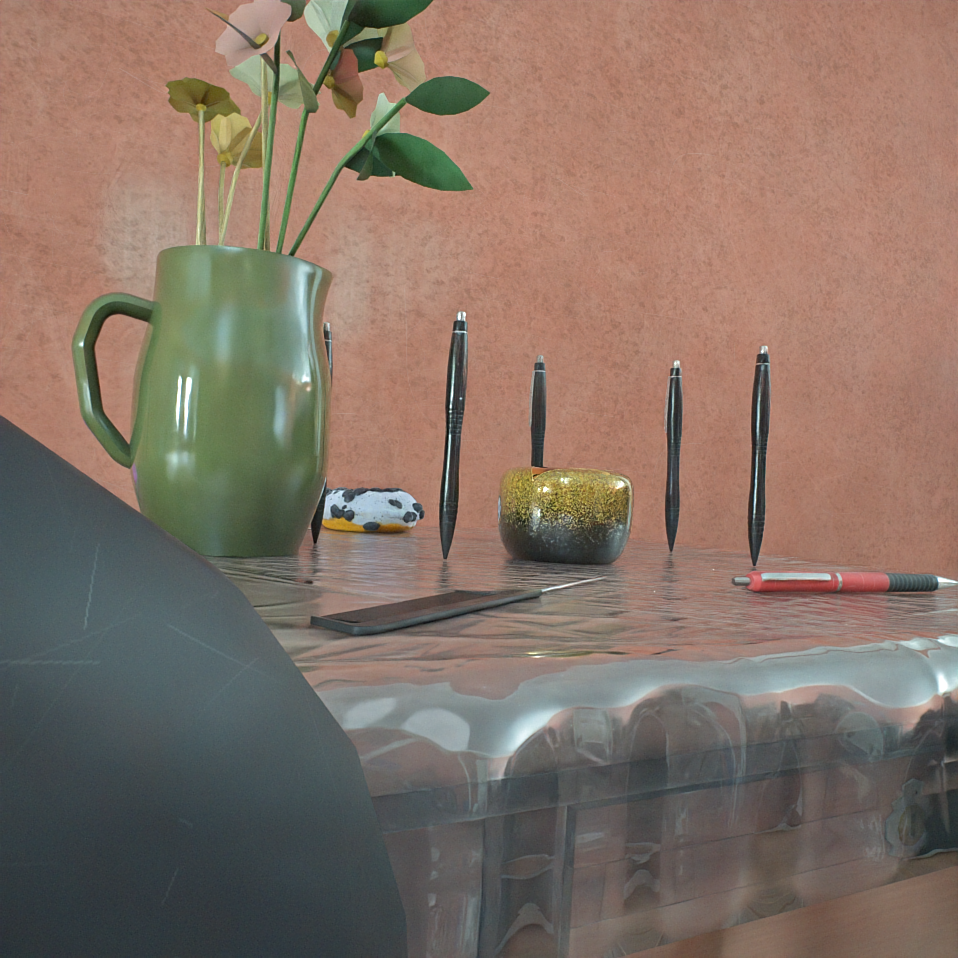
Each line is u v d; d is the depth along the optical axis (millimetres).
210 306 480
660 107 1048
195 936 77
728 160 1102
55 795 66
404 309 897
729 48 1098
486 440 947
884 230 1246
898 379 1270
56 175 742
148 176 776
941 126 1301
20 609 70
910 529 1292
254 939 82
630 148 1028
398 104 443
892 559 1274
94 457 762
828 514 1207
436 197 911
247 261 484
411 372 903
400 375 897
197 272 483
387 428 892
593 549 546
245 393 476
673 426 698
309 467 502
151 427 482
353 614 301
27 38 729
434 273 912
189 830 76
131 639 78
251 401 478
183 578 88
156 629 82
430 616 305
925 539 1309
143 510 499
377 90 877
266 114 483
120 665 76
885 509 1264
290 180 483
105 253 761
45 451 83
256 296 485
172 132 785
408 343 900
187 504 479
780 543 1164
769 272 1141
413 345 903
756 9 1118
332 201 858
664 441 1065
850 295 1216
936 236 1302
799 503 1179
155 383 482
